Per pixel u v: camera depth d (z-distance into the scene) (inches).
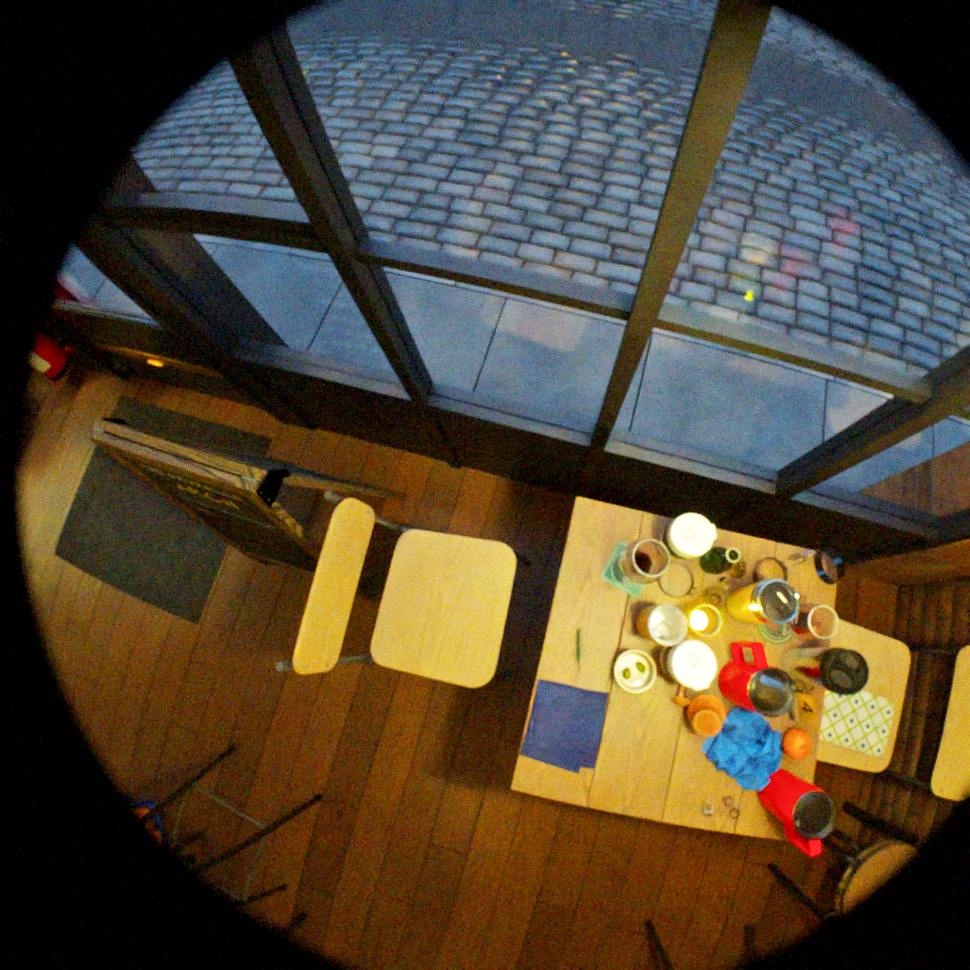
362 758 60.31
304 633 36.53
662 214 19.95
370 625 65.56
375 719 61.87
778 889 55.31
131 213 29.95
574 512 40.55
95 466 71.66
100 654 62.84
